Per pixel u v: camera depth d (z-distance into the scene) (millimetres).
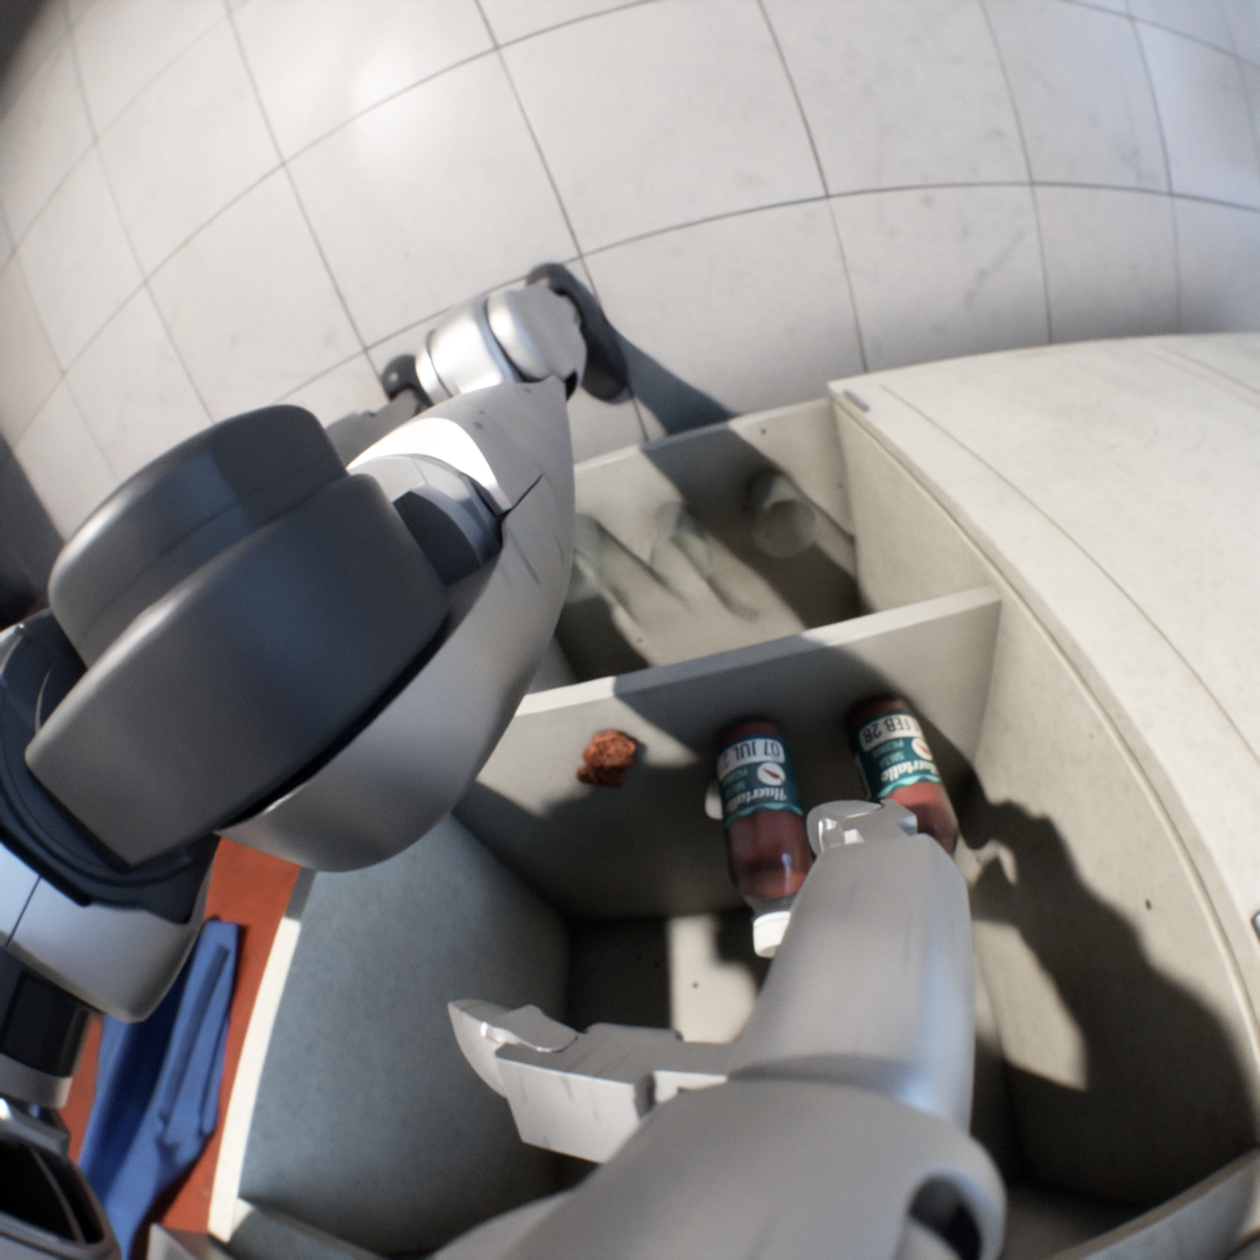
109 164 392
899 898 86
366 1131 215
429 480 178
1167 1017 124
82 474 737
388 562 117
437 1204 222
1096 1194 121
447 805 122
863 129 474
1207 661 173
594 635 818
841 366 684
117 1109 336
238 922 721
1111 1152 127
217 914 744
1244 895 100
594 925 597
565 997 525
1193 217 422
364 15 352
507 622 155
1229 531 218
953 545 365
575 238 589
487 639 142
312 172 495
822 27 384
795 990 76
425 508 173
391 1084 256
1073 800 237
